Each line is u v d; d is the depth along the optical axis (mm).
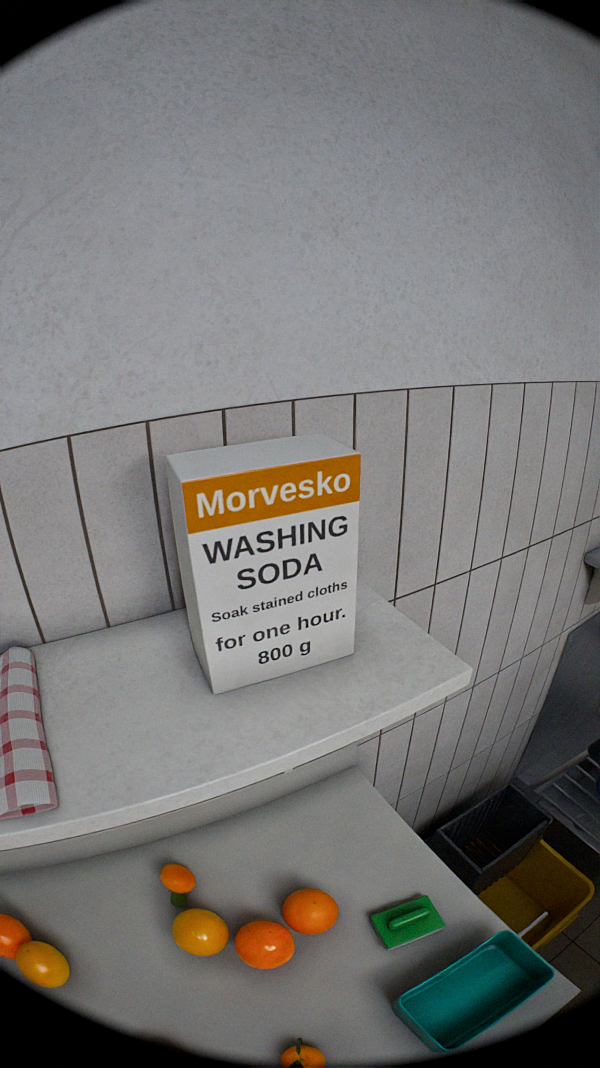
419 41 393
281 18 317
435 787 1073
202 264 416
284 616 415
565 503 875
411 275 532
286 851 647
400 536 673
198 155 365
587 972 829
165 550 507
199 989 405
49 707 380
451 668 447
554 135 551
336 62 372
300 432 537
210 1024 351
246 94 353
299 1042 315
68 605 468
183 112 336
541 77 493
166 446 467
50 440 405
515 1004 336
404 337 560
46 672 422
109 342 402
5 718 334
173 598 532
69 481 427
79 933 453
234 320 455
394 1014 375
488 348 634
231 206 404
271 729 380
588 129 579
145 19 259
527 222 589
